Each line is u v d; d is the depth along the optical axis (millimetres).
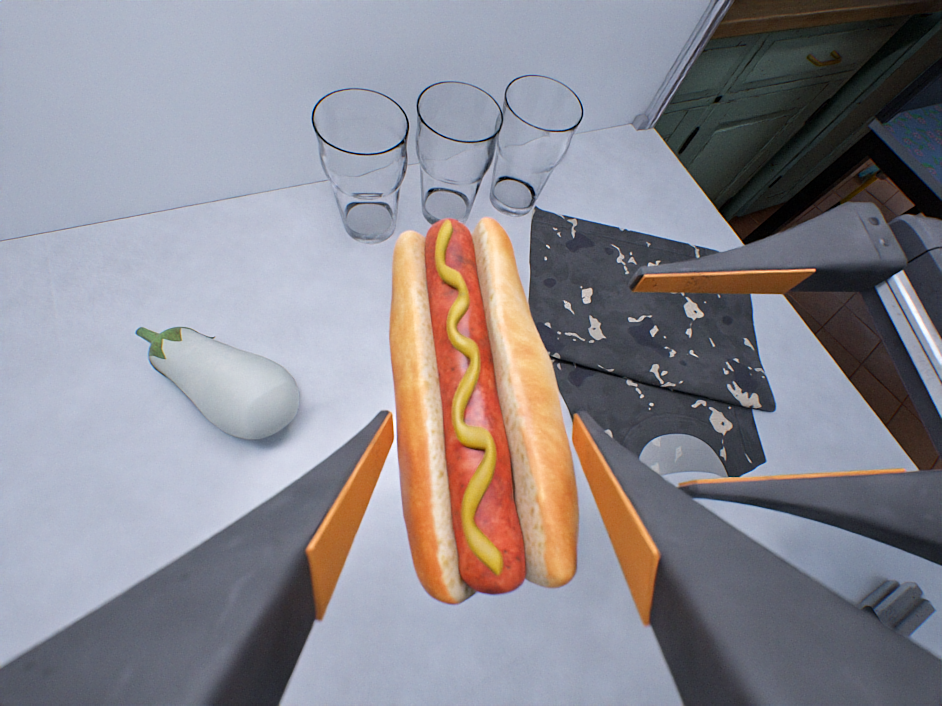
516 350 152
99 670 57
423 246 182
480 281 175
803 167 1592
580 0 486
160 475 387
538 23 489
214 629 63
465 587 136
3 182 400
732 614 66
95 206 458
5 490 362
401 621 375
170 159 447
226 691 57
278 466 408
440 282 166
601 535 436
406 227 550
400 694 354
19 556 345
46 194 426
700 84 880
